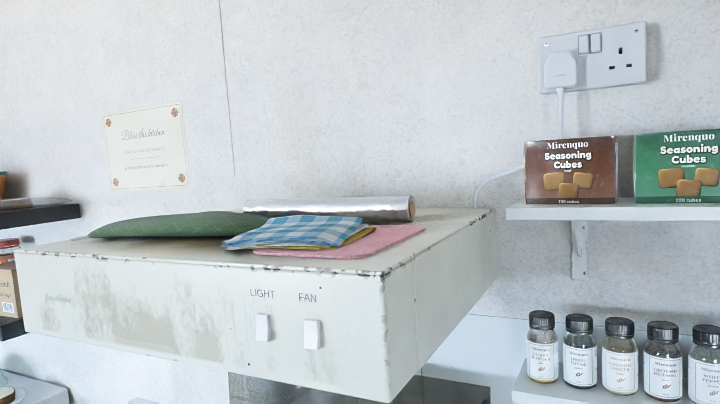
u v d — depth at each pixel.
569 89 0.739
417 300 0.507
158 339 0.583
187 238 0.710
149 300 0.582
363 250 0.517
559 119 0.737
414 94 0.888
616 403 0.683
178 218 0.711
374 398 0.452
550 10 0.768
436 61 0.862
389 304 0.444
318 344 0.467
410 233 0.607
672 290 0.738
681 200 0.638
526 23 0.786
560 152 0.699
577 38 0.725
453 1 0.835
